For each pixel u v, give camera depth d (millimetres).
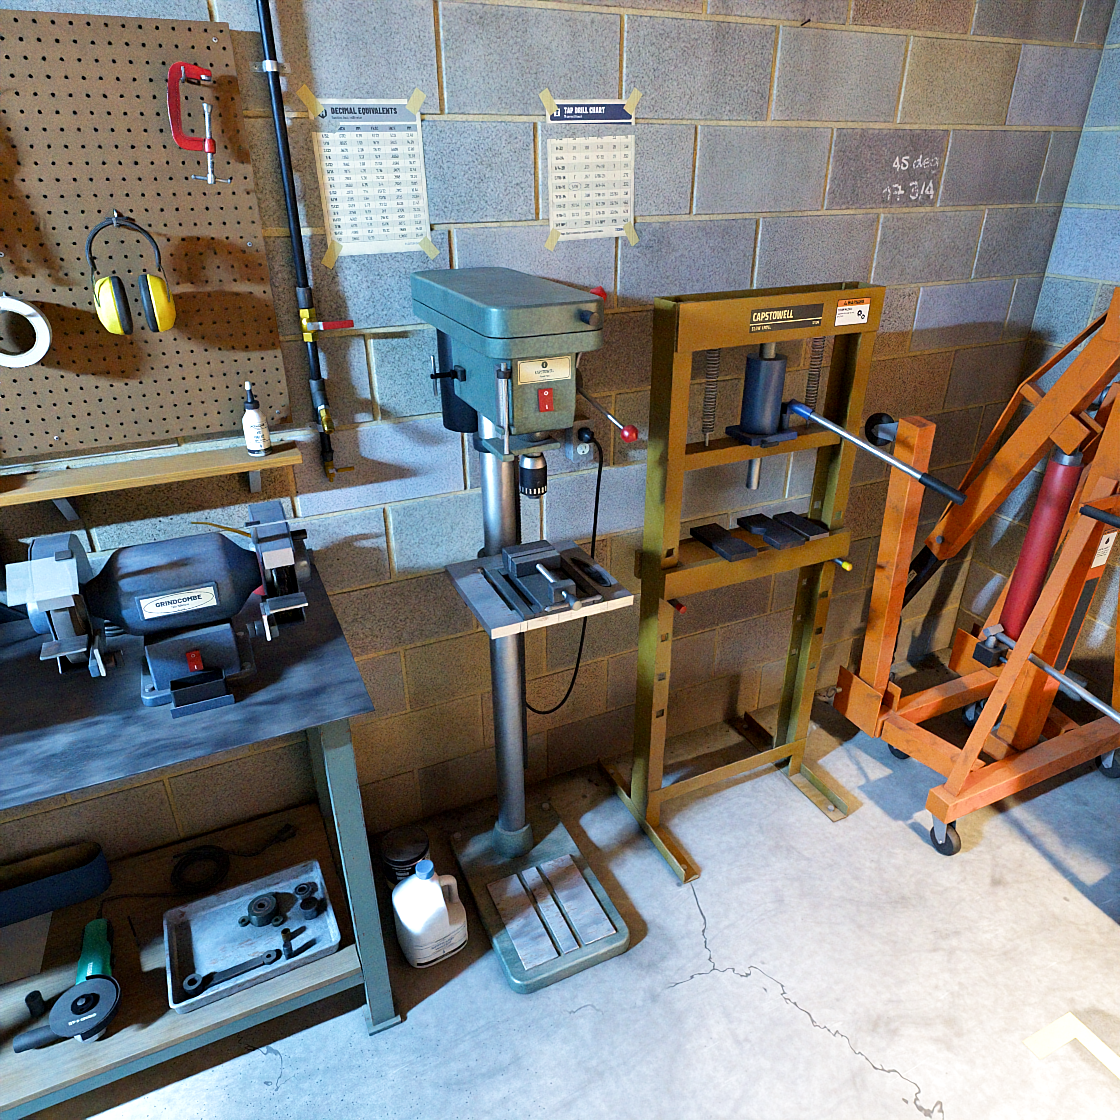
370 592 1968
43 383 1473
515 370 1358
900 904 2079
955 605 3075
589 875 2109
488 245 1742
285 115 1487
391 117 1559
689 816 2358
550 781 2488
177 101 1351
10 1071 1492
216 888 1865
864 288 1817
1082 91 2284
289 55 1448
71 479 1517
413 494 1910
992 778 2221
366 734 2138
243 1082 1681
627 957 1943
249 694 1406
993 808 2385
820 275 2156
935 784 2476
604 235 1846
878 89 1997
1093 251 2377
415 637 2078
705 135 1852
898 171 2125
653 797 2249
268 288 1568
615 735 2554
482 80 1602
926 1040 1759
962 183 2234
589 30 1649
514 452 1431
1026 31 2116
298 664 1489
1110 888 2124
